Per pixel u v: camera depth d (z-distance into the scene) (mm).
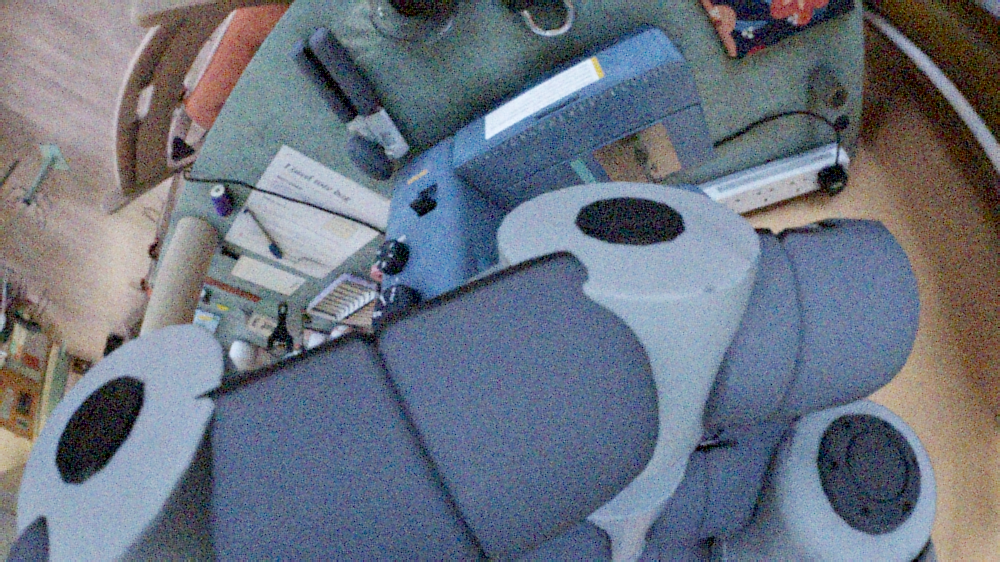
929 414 250
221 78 464
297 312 881
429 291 332
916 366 286
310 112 373
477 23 294
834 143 371
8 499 1189
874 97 394
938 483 202
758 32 256
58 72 579
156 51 259
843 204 421
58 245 1558
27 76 479
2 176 798
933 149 302
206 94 487
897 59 351
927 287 296
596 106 289
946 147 280
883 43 374
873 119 395
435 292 327
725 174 468
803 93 318
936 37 130
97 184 1193
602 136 320
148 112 360
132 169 416
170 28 237
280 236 587
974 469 159
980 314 214
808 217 459
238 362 1034
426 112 391
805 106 334
